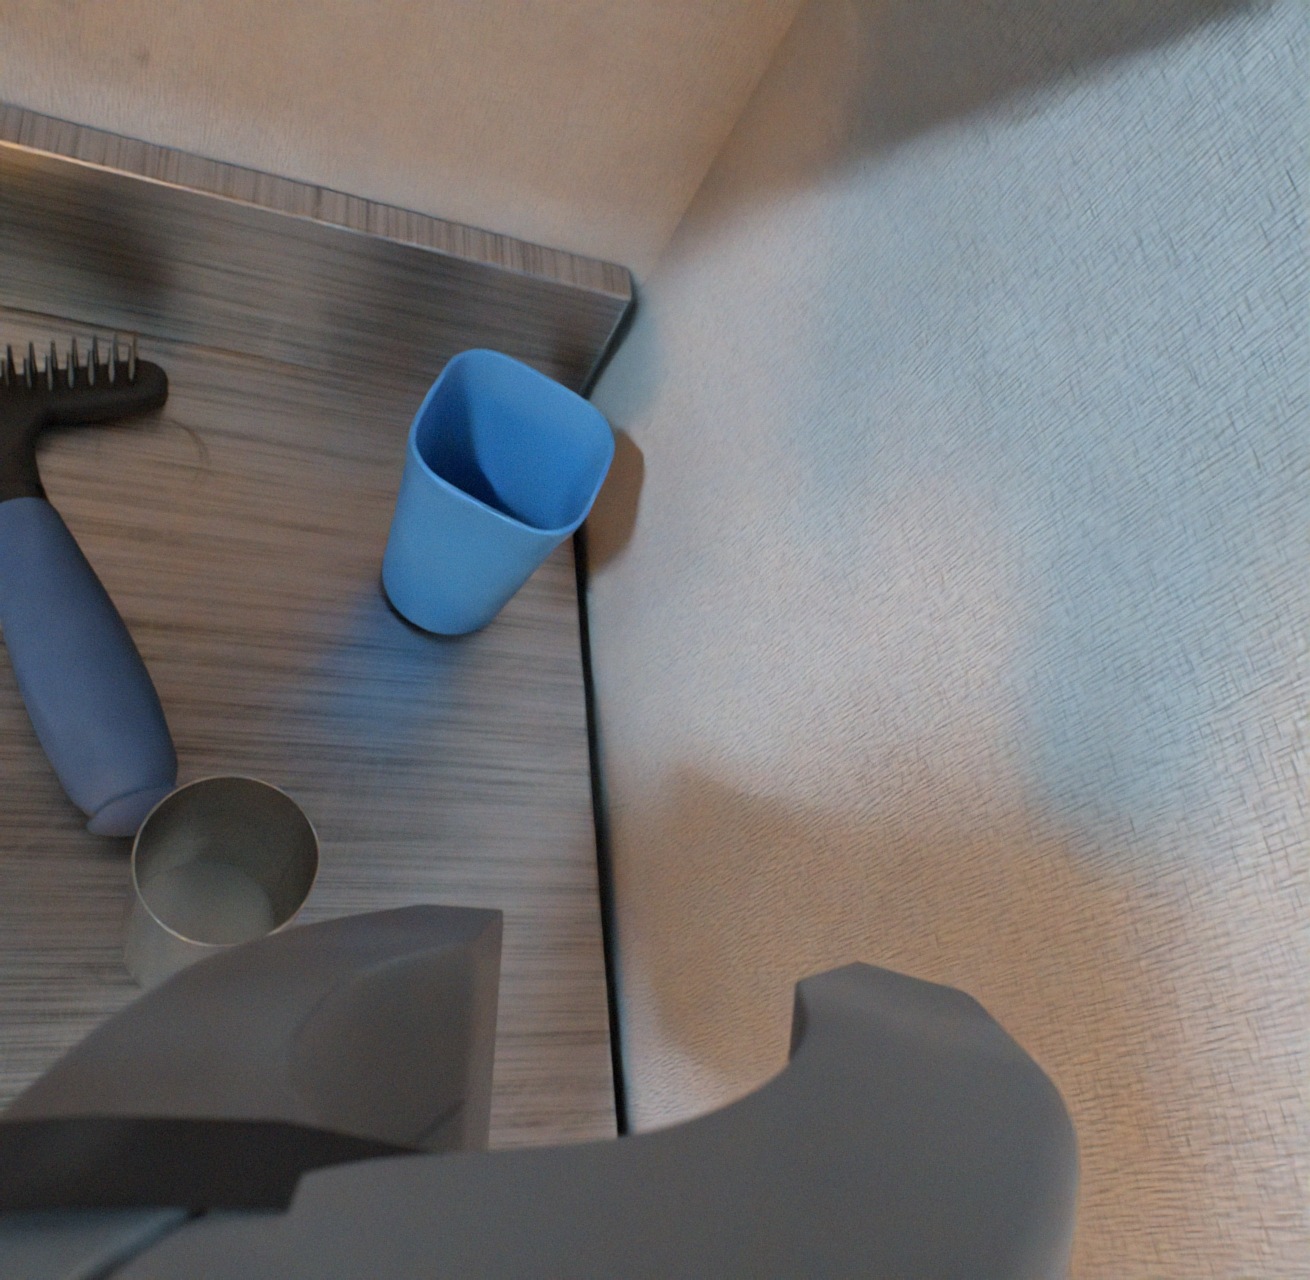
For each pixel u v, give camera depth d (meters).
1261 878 0.199
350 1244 0.073
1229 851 0.205
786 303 0.373
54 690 0.361
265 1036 0.099
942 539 0.287
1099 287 0.248
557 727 0.462
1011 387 0.270
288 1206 0.077
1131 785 0.226
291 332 0.470
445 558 0.404
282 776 0.409
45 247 0.422
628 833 0.445
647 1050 0.411
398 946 0.128
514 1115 0.390
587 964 0.423
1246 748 0.204
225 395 0.468
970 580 0.275
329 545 0.457
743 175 0.411
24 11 0.365
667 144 0.428
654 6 0.380
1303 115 0.208
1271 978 0.196
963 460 0.283
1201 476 0.219
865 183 0.337
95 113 0.397
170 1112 0.087
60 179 0.397
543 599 0.486
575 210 0.451
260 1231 0.074
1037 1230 0.081
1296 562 0.199
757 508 0.376
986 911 0.259
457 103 0.405
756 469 0.379
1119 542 0.235
